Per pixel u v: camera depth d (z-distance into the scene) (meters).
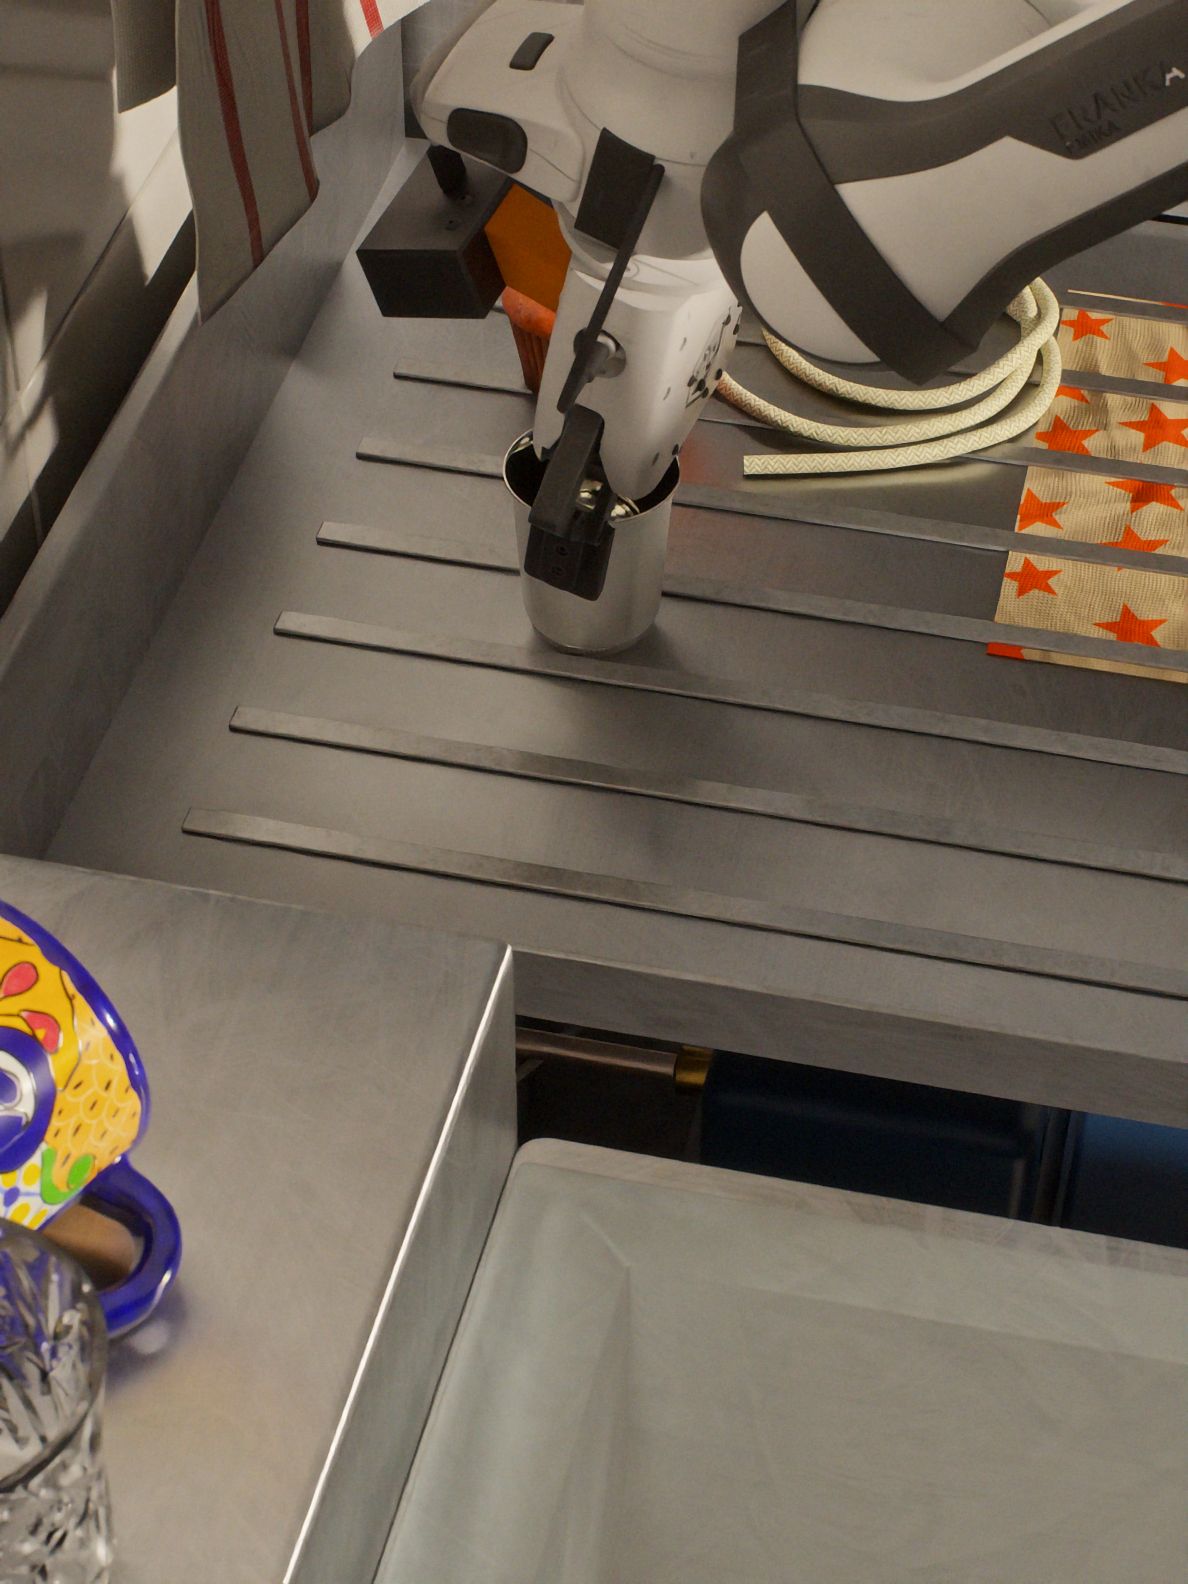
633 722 1.366
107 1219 0.960
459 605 1.417
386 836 1.318
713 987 1.223
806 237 1.041
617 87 1.152
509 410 1.513
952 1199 1.721
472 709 1.371
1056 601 1.420
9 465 1.294
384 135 1.630
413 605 1.417
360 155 1.593
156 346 1.378
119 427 1.339
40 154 1.273
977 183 1.022
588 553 1.326
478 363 1.538
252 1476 0.897
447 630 1.405
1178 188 1.008
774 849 1.314
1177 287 1.585
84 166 1.322
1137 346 1.550
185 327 1.387
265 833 1.315
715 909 1.287
